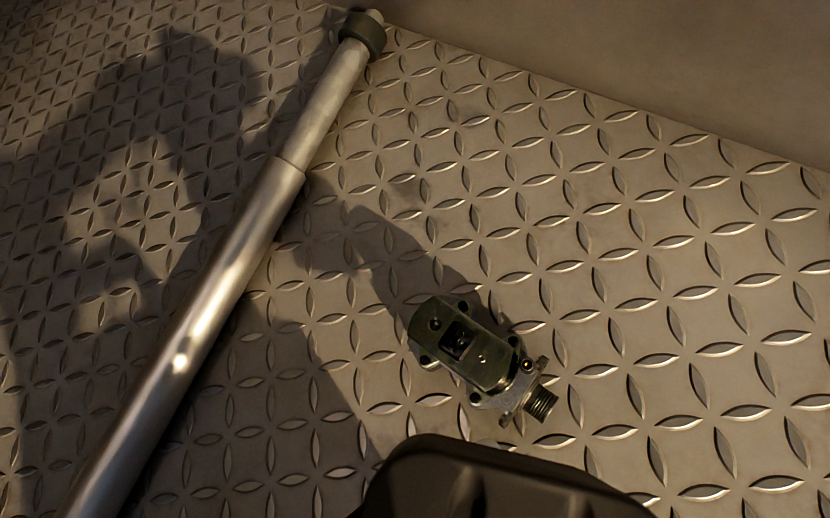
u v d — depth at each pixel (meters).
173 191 0.497
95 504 0.339
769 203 0.319
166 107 0.557
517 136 0.398
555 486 0.066
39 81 0.668
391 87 0.463
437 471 0.067
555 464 0.087
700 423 0.282
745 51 0.277
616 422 0.295
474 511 0.067
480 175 0.394
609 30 0.325
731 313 0.300
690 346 0.299
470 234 0.375
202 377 0.397
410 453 0.068
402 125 0.440
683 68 0.314
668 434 0.284
